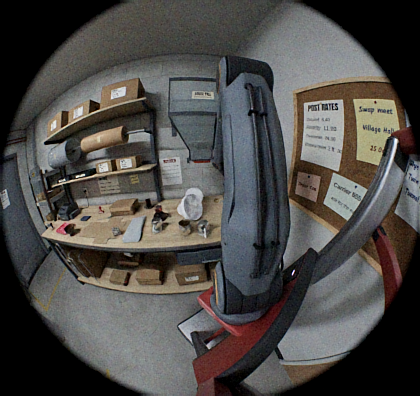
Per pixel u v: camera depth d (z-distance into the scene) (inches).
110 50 12.61
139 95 26.62
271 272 5.60
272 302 5.83
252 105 4.94
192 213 34.81
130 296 35.16
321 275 7.95
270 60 16.17
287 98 17.19
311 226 16.72
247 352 2.97
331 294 9.08
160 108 36.74
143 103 26.13
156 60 27.11
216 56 30.80
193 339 13.95
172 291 37.44
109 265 42.37
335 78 5.91
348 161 9.05
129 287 34.97
